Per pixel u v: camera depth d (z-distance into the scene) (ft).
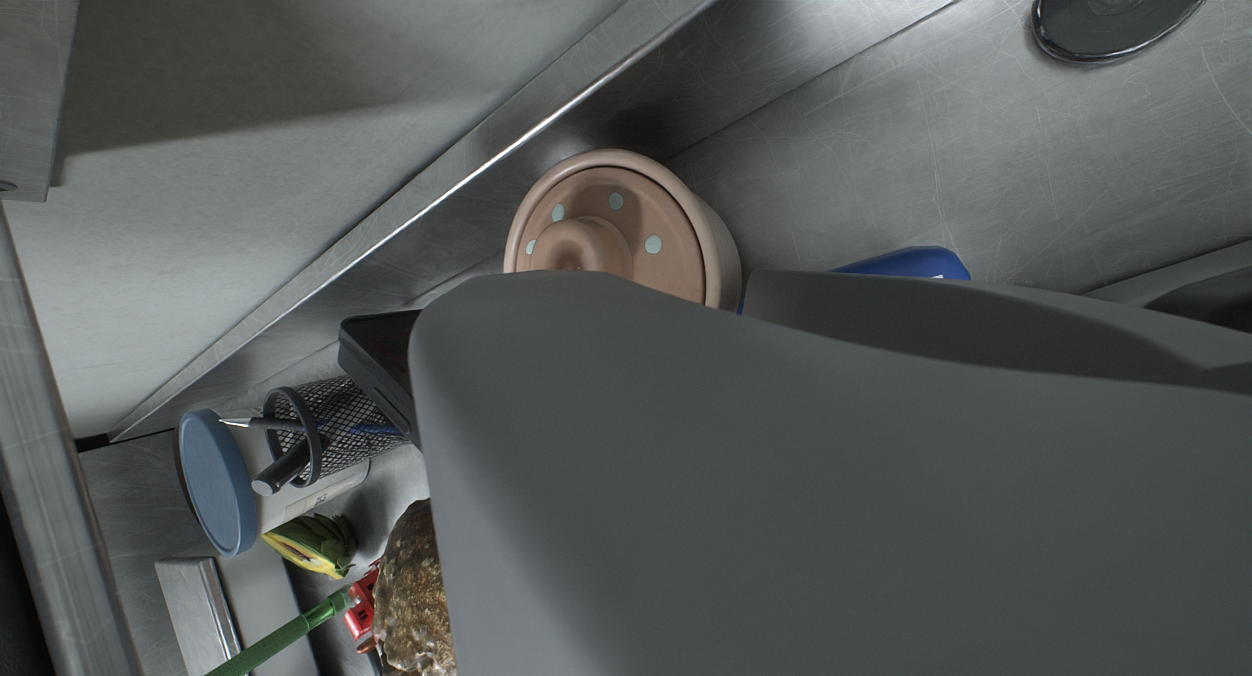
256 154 0.560
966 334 0.186
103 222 0.603
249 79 0.444
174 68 0.407
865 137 0.597
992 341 0.175
